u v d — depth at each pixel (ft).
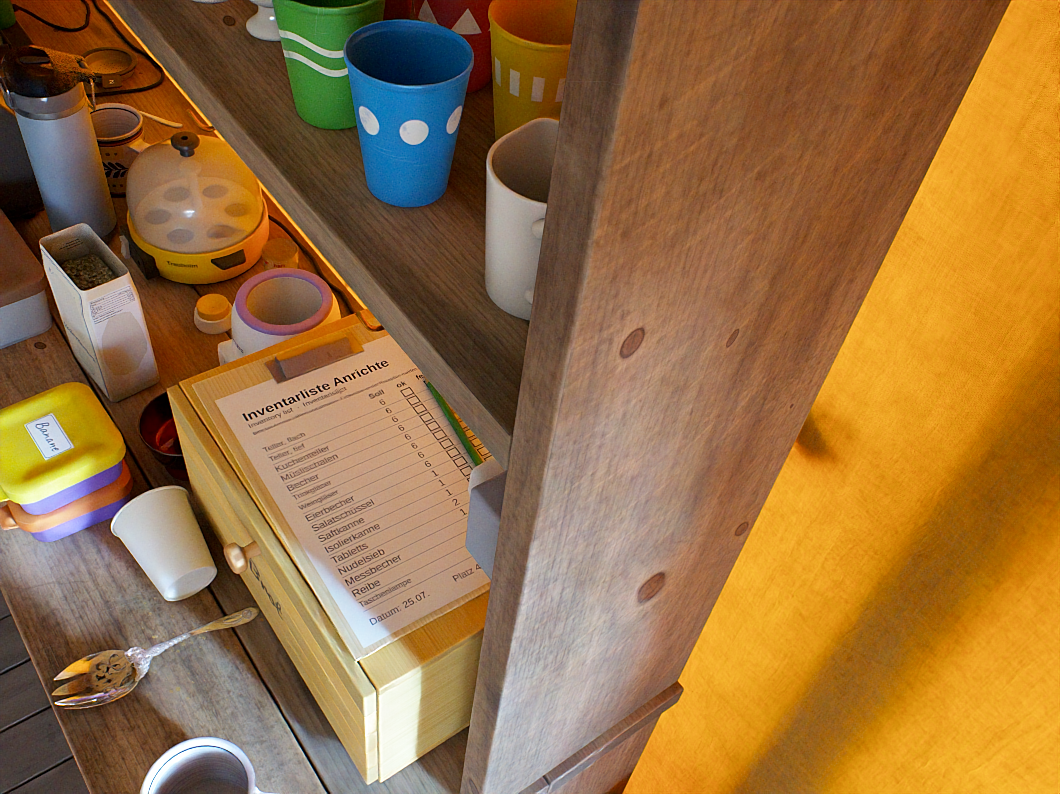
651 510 1.970
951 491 2.188
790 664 2.954
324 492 2.730
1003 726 2.326
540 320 1.395
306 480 2.750
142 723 2.884
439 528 2.691
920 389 2.137
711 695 3.394
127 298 3.389
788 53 1.202
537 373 1.463
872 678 2.670
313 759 2.868
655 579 2.290
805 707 2.983
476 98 2.301
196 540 3.114
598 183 1.159
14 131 3.943
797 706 3.015
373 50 1.912
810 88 1.285
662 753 3.914
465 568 2.615
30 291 3.660
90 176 3.953
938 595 2.346
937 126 1.593
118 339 3.477
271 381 2.979
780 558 2.775
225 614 3.166
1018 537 2.087
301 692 2.998
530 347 1.450
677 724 3.704
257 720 2.926
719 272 1.472
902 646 2.521
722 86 1.165
